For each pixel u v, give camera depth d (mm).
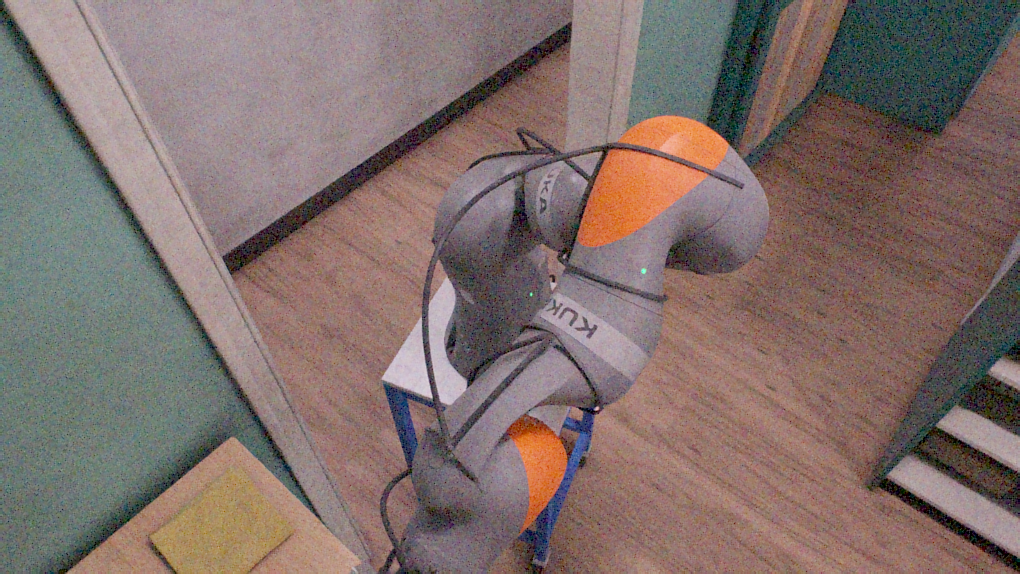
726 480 2017
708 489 2000
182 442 1074
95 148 724
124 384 929
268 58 2221
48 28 636
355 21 2419
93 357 869
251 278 2547
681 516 1950
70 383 862
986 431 1666
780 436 2104
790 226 2673
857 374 2241
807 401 2180
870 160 2913
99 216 780
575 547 1900
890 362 2268
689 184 715
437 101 2982
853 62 3066
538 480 727
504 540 731
